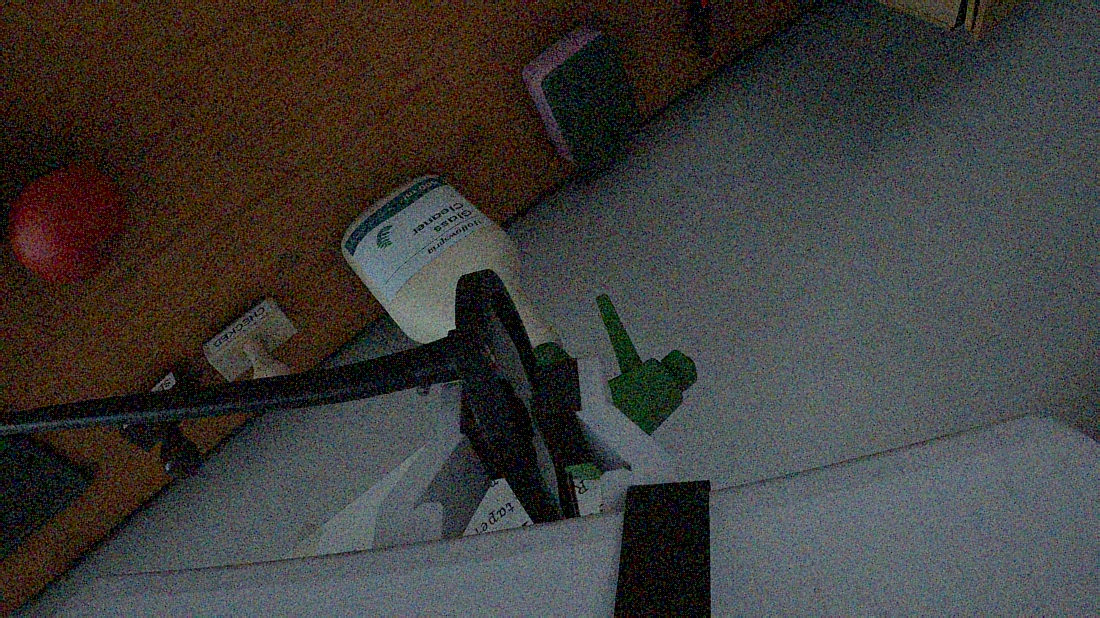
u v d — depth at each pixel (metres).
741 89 0.632
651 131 0.625
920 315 0.460
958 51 0.600
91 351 0.409
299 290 0.491
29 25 0.289
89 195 0.309
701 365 0.480
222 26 0.356
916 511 0.101
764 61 0.648
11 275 0.349
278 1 0.367
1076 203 0.477
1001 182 0.505
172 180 0.387
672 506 0.112
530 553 0.112
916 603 0.091
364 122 0.449
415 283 0.434
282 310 0.472
